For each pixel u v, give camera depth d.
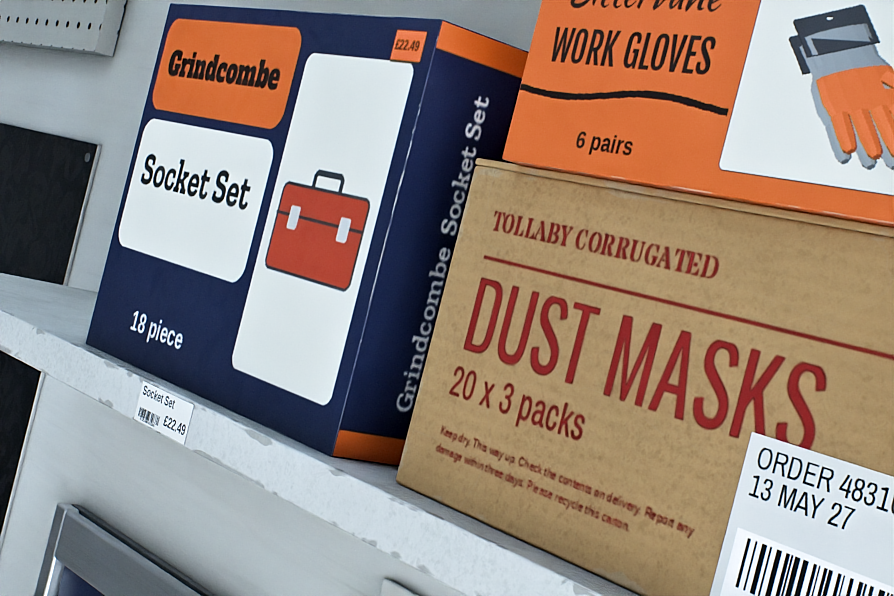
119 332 0.917
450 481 0.678
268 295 0.803
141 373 0.873
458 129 0.750
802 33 0.563
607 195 0.635
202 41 0.904
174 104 0.916
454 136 0.749
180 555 1.217
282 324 0.788
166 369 0.868
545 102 0.662
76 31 1.495
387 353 0.747
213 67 0.889
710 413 0.573
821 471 0.530
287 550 1.108
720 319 0.577
